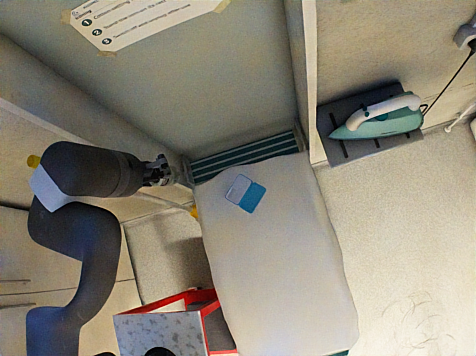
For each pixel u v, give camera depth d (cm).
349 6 59.1
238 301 97.6
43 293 110.0
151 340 99.8
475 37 72.2
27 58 44.0
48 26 41.3
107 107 69.5
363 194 182.4
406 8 62.5
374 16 63.8
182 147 105.3
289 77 80.1
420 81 105.4
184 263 192.1
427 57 88.2
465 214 169.8
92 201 46.9
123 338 101.3
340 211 182.9
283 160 103.1
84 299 37.3
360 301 172.0
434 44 80.9
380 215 178.8
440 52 86.4
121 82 62.5
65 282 125.9
